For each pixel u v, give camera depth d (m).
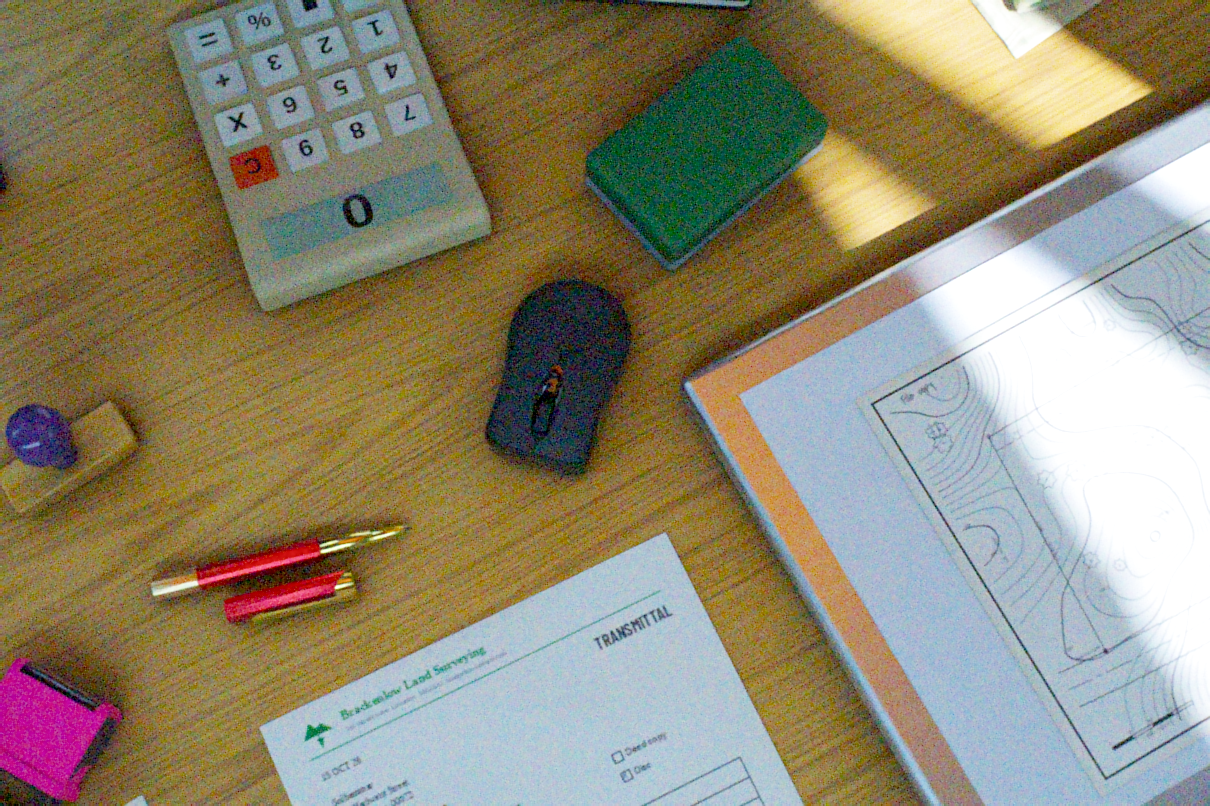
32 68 0.873
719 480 0.813
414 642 0.789
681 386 0.809
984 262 0.823
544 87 0.872
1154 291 0.817
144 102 0.868
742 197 0.825
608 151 0.827
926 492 0.788
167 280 0.840
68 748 0.746
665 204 0.819
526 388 0.792
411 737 0.776
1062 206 0.832
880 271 0.844
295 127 0.848
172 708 0.780
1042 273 0.821
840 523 0.784
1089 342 0.810
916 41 0.881
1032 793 0.750
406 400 0.823
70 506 0.807
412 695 0.781
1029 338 0.810
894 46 0.880
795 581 0.782
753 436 0.797
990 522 0.784
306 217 0.827
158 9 0.884
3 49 0.876
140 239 0.846
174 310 0.836
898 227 0.851
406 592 0.796
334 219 0.825
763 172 0.825
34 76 0.872
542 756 0.774
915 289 0.819
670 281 0.842
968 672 0.765
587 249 0.846
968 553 0.780
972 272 0.821
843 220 0.852
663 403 0.823
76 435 0.798
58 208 0.851
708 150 0.827
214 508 0.807
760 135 0.830
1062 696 0.762
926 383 0.804
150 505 0.807
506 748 0.775
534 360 0.794
